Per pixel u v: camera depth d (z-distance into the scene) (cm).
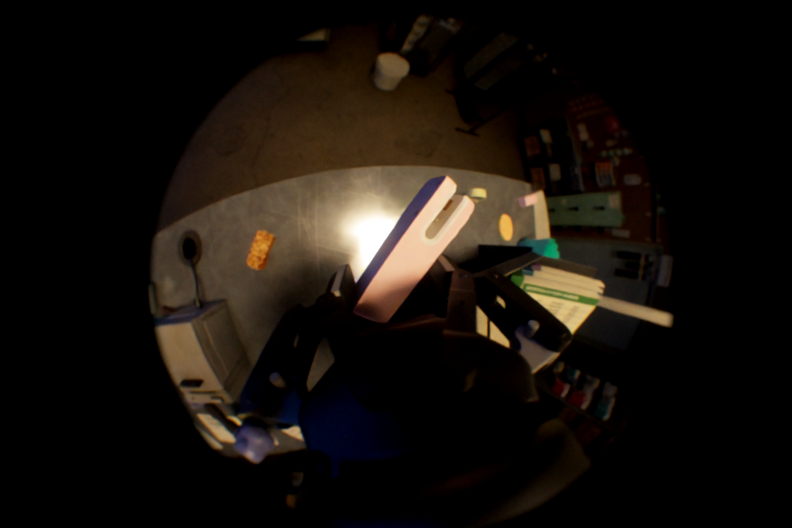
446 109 132.3
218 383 12.6
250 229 21.3
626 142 69.4
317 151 95.3
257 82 49.5
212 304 17.5
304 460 99.5
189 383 9.0
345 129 99.6
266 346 5.4
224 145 57.4
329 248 28.8
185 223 13.6
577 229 170.2
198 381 10.3
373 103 102.0
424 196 9.8
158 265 10.5
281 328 6.3
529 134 175.6
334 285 9.4
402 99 111.2
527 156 191.8
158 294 10.8
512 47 54.3
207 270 17.8
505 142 179.8
